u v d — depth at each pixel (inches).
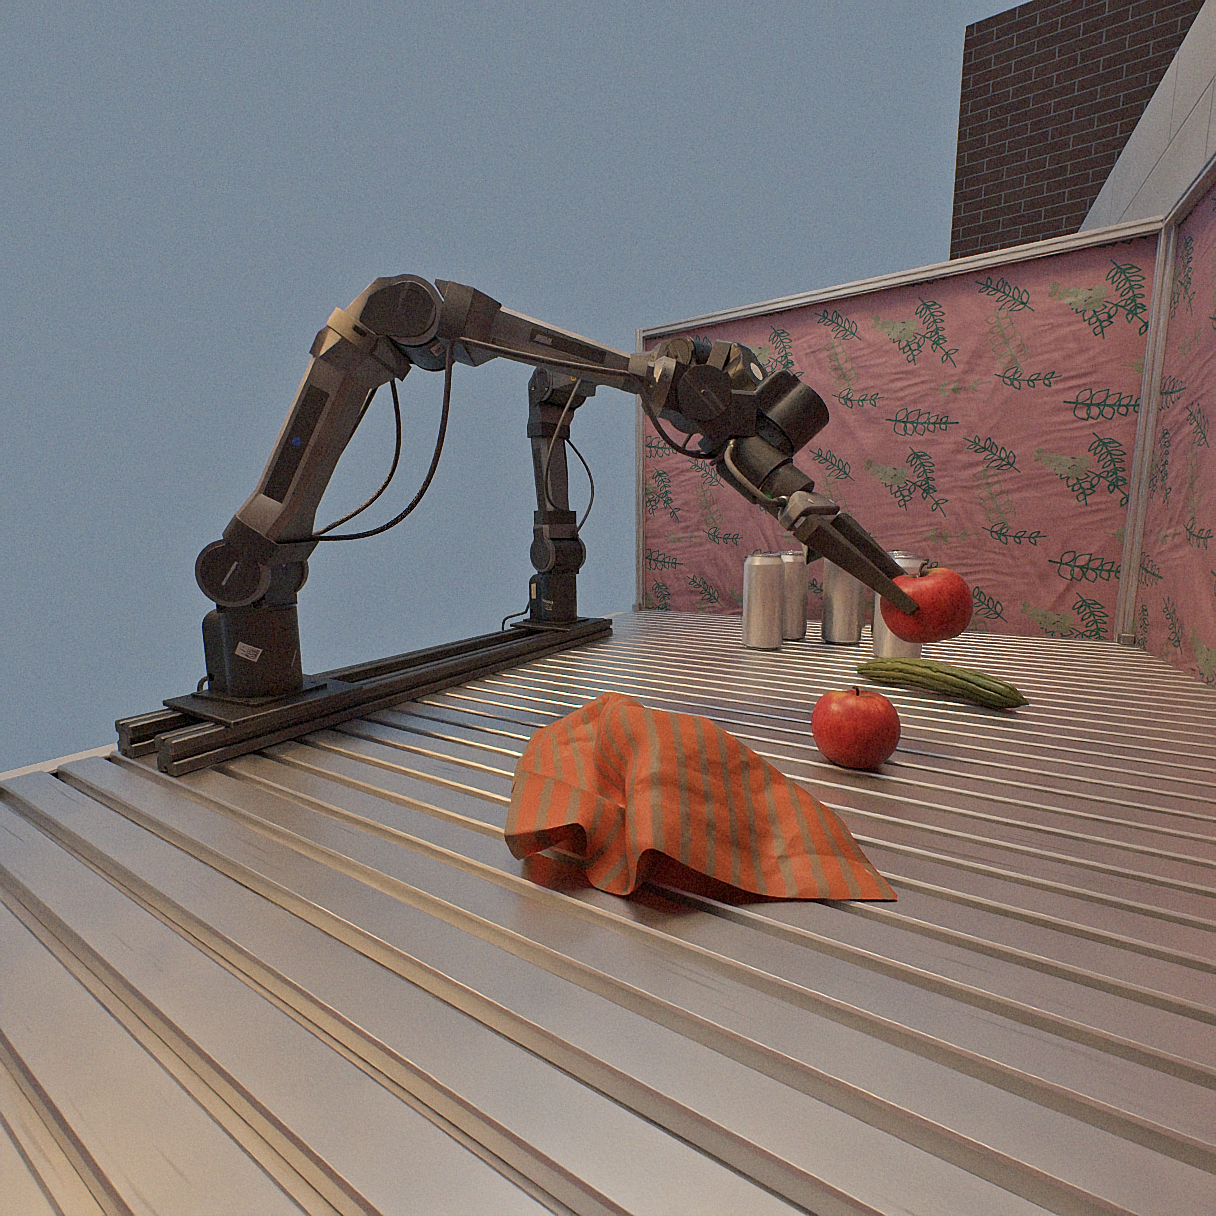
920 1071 7.61
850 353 43.66
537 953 10.02
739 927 10.43
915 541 42.91
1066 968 9.45
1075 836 13.59
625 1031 8.26
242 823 15.07
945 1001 8.75
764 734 20.49
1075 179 129.30
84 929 10.51
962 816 14.77
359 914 10.87
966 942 10.16
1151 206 47.41
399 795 15.91
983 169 137.31
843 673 29.37
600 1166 6.50
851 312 43.29
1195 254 31.06
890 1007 8.64
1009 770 17.23
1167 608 31.68
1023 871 12.09
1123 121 124.30
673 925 10.50
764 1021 8.41
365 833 13.85
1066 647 35.55
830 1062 7.75
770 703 24.25
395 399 22.86
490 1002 8.82
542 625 37.17
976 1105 7.15
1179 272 32.96
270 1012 8.64
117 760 19.07
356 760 18.98
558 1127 6.93
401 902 11.22
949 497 41.46
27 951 9.96
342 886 11.75
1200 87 39.87
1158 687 26.27
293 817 14.67
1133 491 35.75
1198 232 30.87
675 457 51.98
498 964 9.57
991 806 14.97
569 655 34.32
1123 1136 7.06
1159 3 119.52
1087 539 37.75
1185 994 8.84
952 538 41.66
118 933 10.40
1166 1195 6.17
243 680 20.16
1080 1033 8.30
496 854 12.89
